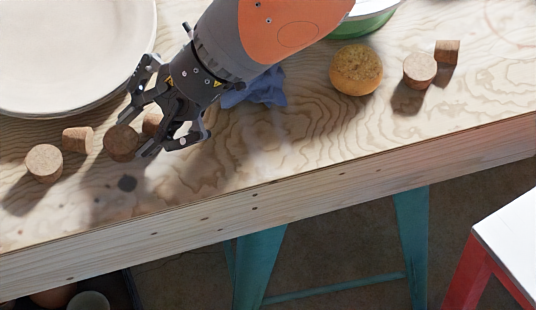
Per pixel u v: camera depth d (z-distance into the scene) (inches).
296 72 62.93
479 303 95.09
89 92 60.32
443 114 61.86
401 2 60.43
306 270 96.12
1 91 60.35
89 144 59.85
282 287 95.36
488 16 64.92
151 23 62.40
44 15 63.34
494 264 57.31
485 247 57.03
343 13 52.97
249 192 60.54
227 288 95.22
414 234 82.16
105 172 59.80
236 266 83.55
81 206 58.86
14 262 59.23
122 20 62.98
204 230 66.71
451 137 62.24
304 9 51.84
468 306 64.31
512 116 61.93
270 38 53.12
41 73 61.57
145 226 60.26
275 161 60.31
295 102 62.03
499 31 64.45
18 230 58.17
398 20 64.68
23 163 59.95
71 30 62.92
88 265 65.99
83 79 61.09
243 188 59.58
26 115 59.90
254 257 79.99
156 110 61.62
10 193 59.13
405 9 65.04
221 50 54.31
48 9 63.53
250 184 59.64
